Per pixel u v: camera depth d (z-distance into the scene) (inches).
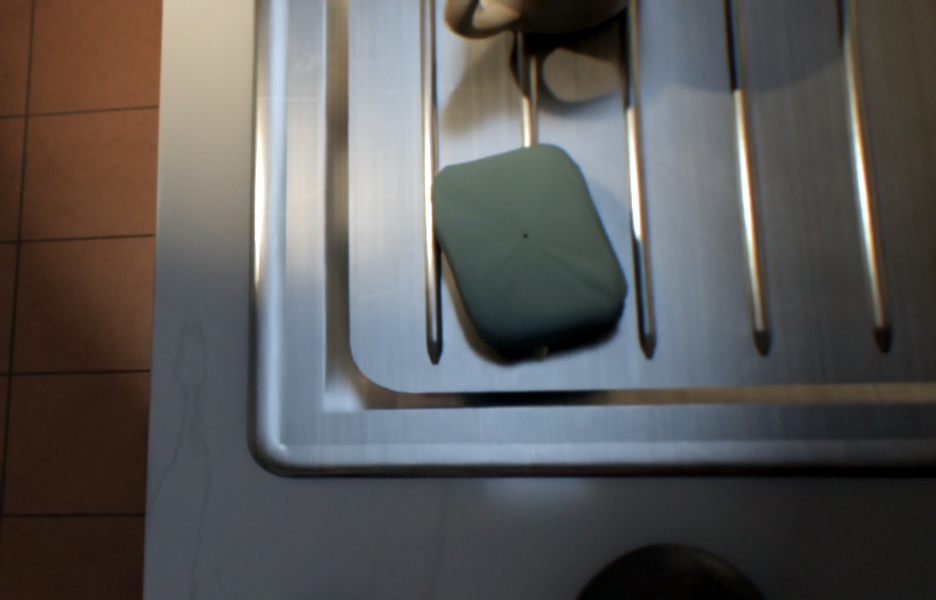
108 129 68.05
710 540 22.73
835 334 23.42
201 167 26.76
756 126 24.75
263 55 27.00
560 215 23.66
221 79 27.23
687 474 23.03
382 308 25.27
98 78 69.02
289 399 24.89
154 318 26.05
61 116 68.85
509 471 23.62
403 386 24.75
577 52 25.91
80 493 62.78
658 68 25.47
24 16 71.06
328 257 25.54
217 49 27.45
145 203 66.40
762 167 24.51
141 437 62.93
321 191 25.95
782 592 22.28
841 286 23.63
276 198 26.06
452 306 24.99
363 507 24.12
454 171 24.43
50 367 64.96
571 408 23.74
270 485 24.60
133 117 67.93
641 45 25.67
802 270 23.84
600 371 24.07
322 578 23.91
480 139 25.82
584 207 23.69
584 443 23.52
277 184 26.15
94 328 65.05
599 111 25.47
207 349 25.62
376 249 25.64
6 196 68.21
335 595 23.78
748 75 25.06
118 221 66.44
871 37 24.78
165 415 25.42
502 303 23.44
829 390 23.08
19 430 64.36
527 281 23.49
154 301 26.16
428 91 26.23
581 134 25.42
